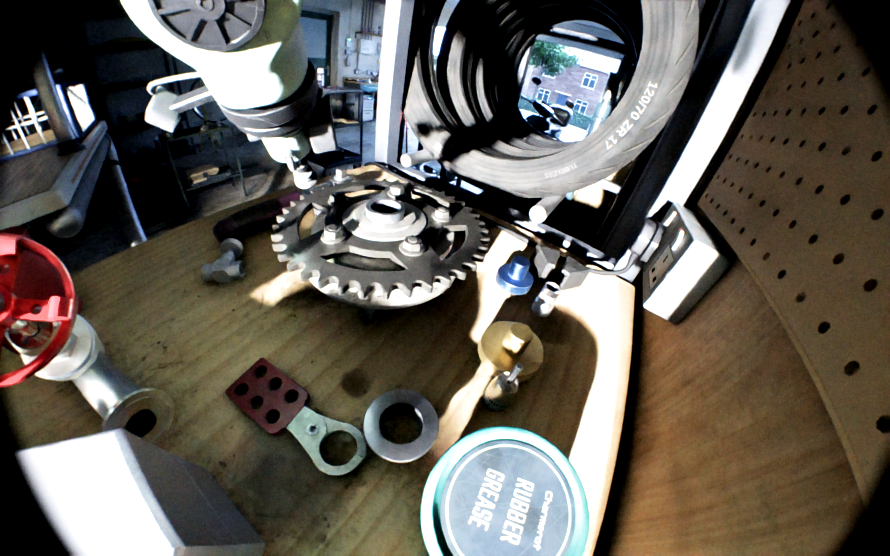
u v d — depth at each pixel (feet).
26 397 0.302
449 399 0.668
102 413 0.316
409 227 0.792
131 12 0.169
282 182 7.570
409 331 0.812
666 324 0.826
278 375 0.590
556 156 1.469
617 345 0.923
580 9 2.170
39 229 3.060
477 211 1.548
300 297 0.822
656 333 0.869
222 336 0.645
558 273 1.182
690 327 0.666
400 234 0.757
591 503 0.503
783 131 0.424
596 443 0.624
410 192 1.002
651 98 0.993
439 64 1.969
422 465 0.530
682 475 0.394
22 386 0.311
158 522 0.173
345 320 0.794
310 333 0.730
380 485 0.481
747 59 0.613
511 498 0.383
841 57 0.238
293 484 0.439
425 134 1.801
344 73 14.193
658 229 0.910
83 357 0.325
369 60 15.014
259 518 0.372
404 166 1.890
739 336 0.447
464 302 0.954
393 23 1.288
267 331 0.699
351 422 0.571
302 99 0.463
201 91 0.419
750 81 0.644
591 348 0.891
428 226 0.828
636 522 0.419
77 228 0.673
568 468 0.430
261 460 0.454
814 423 0.206
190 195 6.174
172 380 0.509
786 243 0.346
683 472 0.397
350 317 0.806
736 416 0.353
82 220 0.694
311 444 0.493
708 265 0.622
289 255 0.616
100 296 0.595
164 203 5.654
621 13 1.375
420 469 0.523
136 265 0.736
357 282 0.588
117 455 0.200
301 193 1.196
